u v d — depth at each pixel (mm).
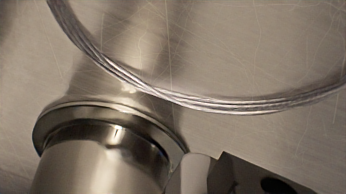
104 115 267
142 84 251
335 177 278
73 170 256
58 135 273
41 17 237
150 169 267
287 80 239
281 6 214
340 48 223
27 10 236
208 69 242
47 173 261
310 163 274
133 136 268
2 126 293
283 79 239
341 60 227
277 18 218
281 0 212
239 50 232
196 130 271
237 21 222
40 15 237
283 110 249
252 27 223
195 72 245
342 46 222
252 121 260
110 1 226
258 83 243
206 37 230
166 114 266
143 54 242
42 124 280
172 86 253
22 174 321
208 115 262
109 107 265
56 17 231
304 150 268
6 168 319
